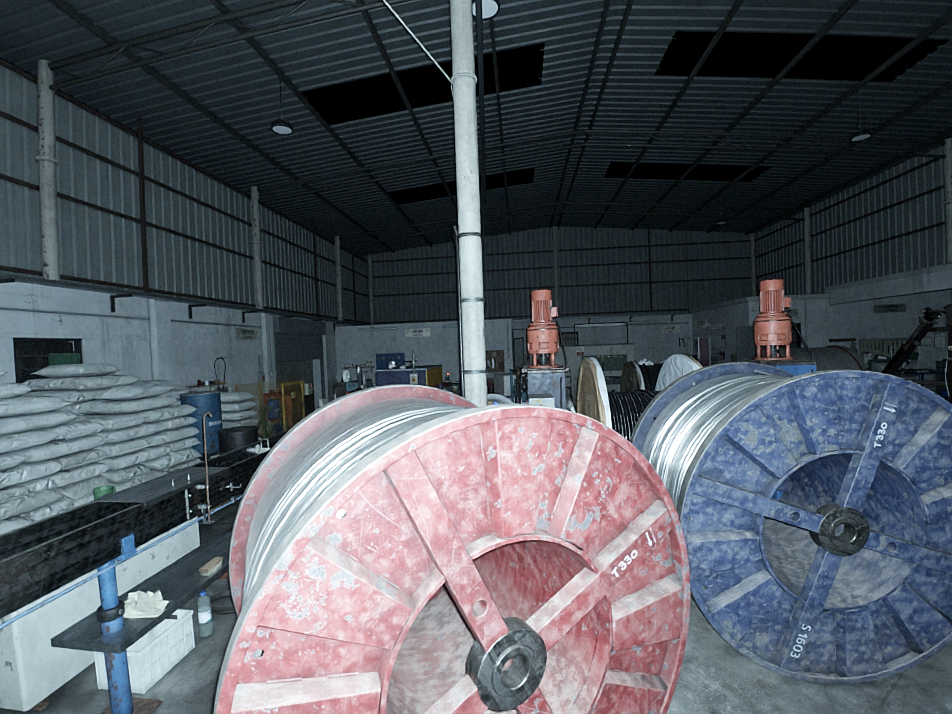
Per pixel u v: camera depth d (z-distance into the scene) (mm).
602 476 1448
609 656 1479
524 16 5755
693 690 2146
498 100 7541
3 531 3217
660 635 1594
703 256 16192
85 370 4687
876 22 5608
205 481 2573
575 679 1541
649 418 3199
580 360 11965
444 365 13326
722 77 7141
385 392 2197
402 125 8157
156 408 4935
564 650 1636
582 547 1414
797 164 10089
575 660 1579
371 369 13567
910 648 2125
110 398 4542
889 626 2133
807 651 2181
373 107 7413
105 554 1909
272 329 9966
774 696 2069
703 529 2216
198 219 8200
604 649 1493
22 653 2017
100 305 5877
